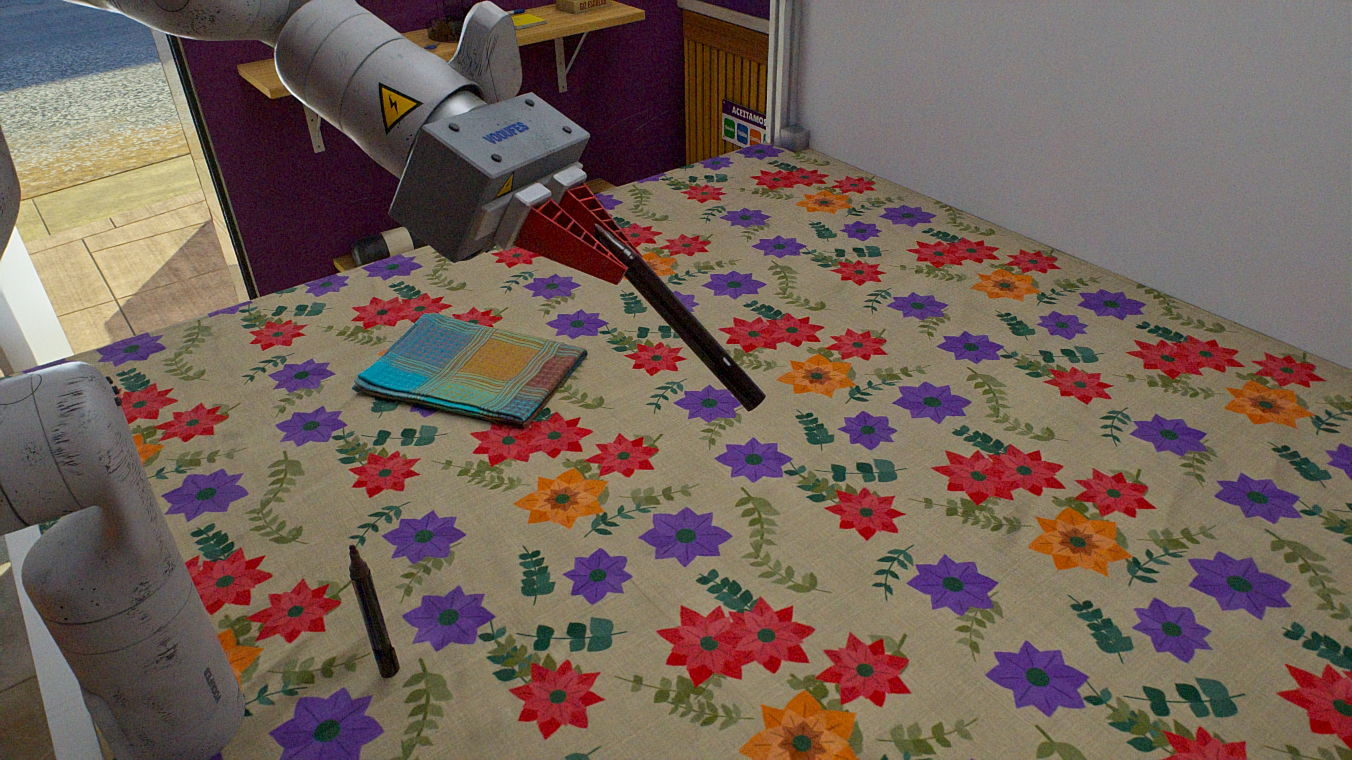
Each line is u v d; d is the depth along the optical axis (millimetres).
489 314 1284
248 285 2111
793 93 1721
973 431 1052
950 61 1436
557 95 2368
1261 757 718
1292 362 1149
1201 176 1194
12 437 556
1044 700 764
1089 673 784
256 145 1985
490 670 800
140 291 3045
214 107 1903
